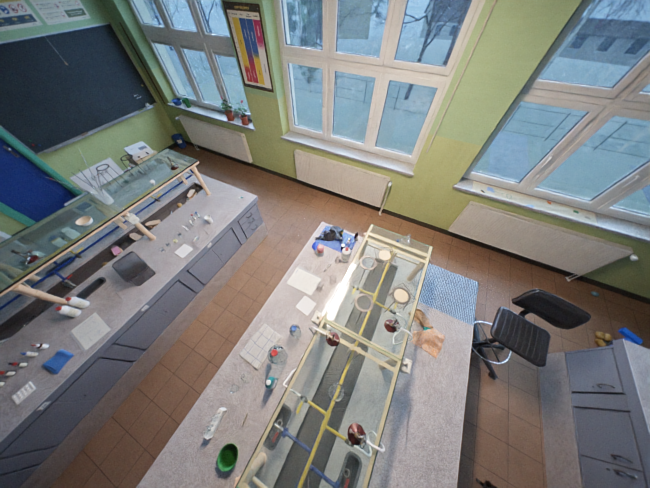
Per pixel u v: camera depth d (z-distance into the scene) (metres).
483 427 2.180
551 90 2.037
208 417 1.550
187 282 2.456
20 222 3.584
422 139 2.877
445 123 2.462
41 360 1.776
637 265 2.633
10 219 3.482
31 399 1.624
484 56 1.947
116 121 4.114
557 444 2.002
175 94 4.498
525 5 1.660
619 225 2.476
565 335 2.687
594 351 2.029
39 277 2.178
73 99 3.558
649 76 1.748
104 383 2.032
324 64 2.765
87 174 2.803
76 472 2.017
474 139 2.446
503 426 2.184
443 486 1.348
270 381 1.506
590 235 2.625
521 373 2.451
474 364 2.505
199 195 2.945
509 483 1.956
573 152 2.282
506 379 2.418
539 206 2.664
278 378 1.686
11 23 2.869
